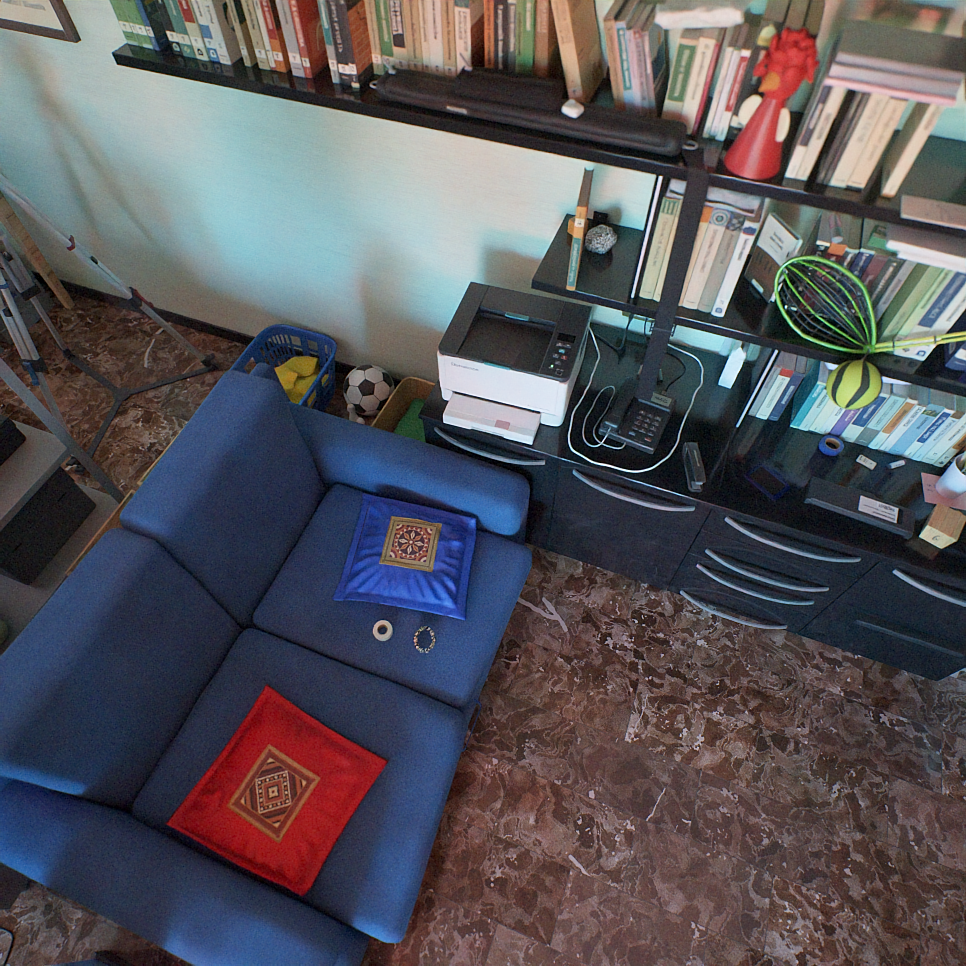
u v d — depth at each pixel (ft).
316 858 4.873
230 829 4.886
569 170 5.826
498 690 7.059
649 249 5.159
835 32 4.348
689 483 5.861
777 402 6.106
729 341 6.613
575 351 5.869
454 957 5.755
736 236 4.783
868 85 3.683
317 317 8.868
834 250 4.878
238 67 5.213
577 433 6.219
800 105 4.760
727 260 4.961
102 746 4.889
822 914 5.918
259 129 6.725
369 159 6.519
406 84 4.757
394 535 6.230
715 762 6.642
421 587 6.016
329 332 9.037
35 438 6.960
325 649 5.948
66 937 5.850
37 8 6.476
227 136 6.953
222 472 5.365
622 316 6.917
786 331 5.265
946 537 5.395
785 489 5.839
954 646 6.172
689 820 6.349
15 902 5.999
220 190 7.631
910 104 4.511
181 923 4.408
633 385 6.278
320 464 6.847
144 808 5.177
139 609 4.905
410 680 5.768
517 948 5.789
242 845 4.846
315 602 6.171
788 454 6.068
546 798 6.464
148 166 7.755
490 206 6.433
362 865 4.974
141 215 8.526
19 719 4.192
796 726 6.835
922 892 6.009
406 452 6.576
